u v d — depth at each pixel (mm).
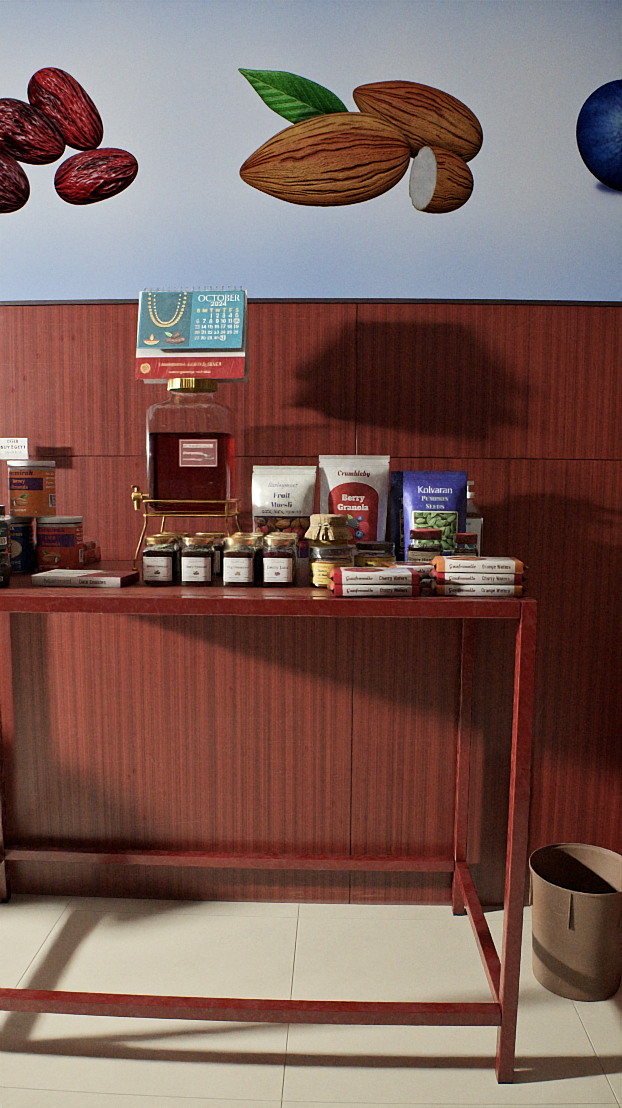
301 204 1871
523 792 1349
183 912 2005
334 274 1887
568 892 1615
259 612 1328
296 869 2047
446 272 1879
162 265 1895
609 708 1980
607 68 1818
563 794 2007
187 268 1894
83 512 1963
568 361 1893
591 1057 1477
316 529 1544
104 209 1884
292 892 2054
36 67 1851
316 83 1840
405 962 1797
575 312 1881
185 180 1872
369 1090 1399
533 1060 1472
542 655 1970
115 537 1967
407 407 1915
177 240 1887
